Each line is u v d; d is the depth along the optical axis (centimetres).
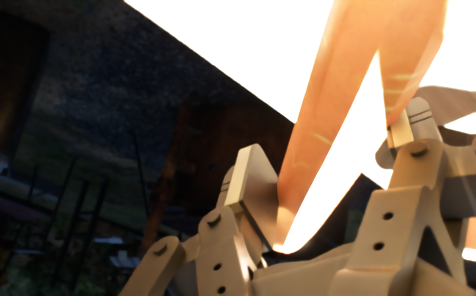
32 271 855.3
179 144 208.1
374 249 10.9
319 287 11.6
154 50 189.2
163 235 511.8
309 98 16.1
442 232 12.3
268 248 17.2
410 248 10.6
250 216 16.6
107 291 912.1
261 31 27.1
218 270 12.9
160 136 267.5
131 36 183.1
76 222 379.5
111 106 245.1
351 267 10.7
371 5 12.5
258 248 16.6
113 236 360.4
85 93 238.4
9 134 175.2
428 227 11.8
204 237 15.4
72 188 420.1
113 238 368.7
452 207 13.6
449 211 13.8
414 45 12.9
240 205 16.5
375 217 11.6
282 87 32.0
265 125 208.6
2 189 484.9
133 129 266.6
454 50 25.1
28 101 187.6
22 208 324.3
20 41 184.8
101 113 256.9
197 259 13.7
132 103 237.2
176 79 206.4
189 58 189.1
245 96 207.0
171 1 26.4
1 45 181.7
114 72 211.9
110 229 367.4
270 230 17.6
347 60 13.8
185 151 223.3
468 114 30.2
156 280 14.8
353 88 14.1
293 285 12.0
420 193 11.6
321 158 16.4
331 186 17.4
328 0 23.7
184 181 213.5
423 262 11.0
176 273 15.8
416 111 16.4
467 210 13.5
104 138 289.2
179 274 15.8
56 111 268.0
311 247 255.2
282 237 20.3
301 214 18.7
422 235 12.0
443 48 25.1
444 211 13.8
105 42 191.7
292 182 18.1
